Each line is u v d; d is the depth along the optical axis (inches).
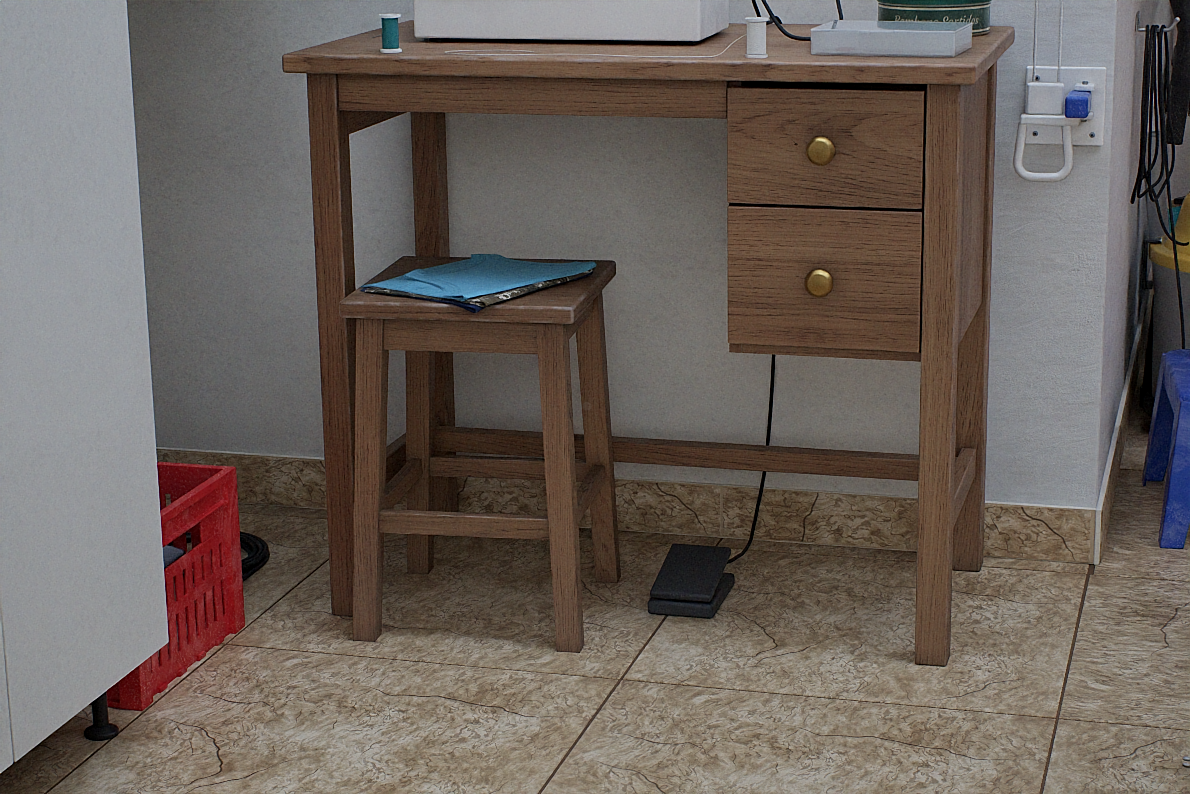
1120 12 123.14
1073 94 118.57
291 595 123.81
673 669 112.35
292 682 111.49
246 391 138.59
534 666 113.06
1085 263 123.00
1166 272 147.43
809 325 109.63
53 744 104.57
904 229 107.23
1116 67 122.21
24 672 92.88
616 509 124.85
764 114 107.70
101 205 97.07
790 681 110.59
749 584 124.35
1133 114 144.62
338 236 115.14
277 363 137.56
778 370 129.15
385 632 118.04
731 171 108.81
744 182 108.77
